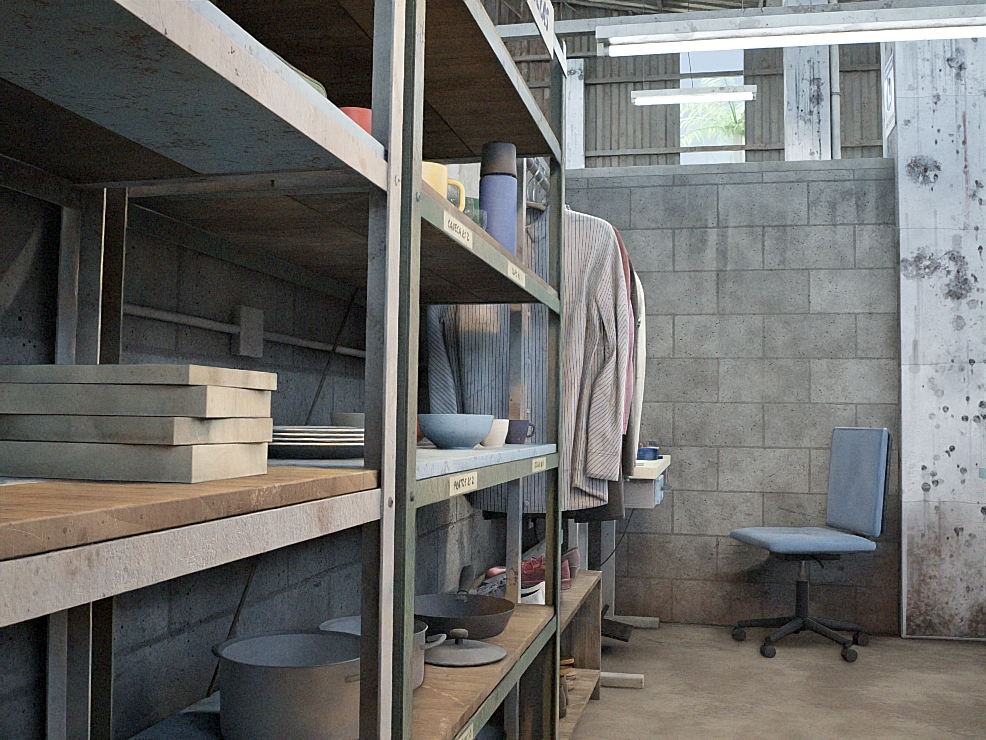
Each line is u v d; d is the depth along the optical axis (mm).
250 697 1177
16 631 1057
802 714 3000
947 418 4093
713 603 4339
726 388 4380
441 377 2382
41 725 1095
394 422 1031
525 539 4021
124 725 1256
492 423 1740
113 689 1233
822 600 4237
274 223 1349
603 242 2320
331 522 870
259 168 1047
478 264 1688
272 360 1697
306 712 1173
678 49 2900
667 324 4453
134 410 781
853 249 4293
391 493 1022
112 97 811
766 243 4377
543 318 2372
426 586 2620
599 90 15735
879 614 4182
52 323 1120
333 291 1897
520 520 2265
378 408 1039
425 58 1637
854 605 4207
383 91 1058
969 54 4152
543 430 2338
